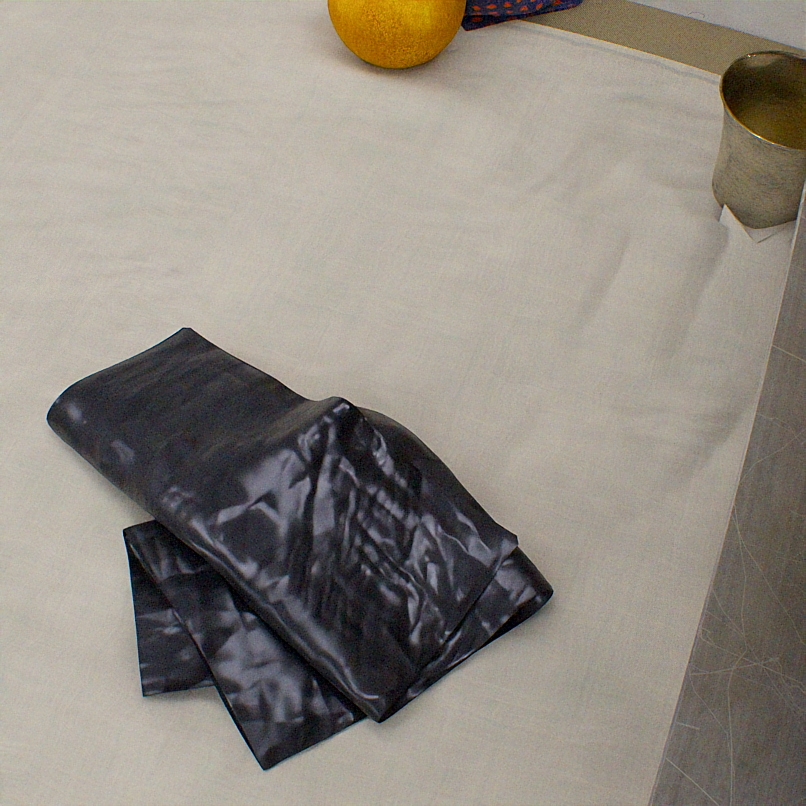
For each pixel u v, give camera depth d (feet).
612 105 2.816
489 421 2.374
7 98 2.772
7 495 2.256
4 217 2.591
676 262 2.587
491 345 2.462
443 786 2.015
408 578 2.141
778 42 2.963
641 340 2.482
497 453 2.339
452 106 2.766
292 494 2.137
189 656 2.054
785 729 1.124
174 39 2.882
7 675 2.072
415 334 2.469
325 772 2.018
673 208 2.646
